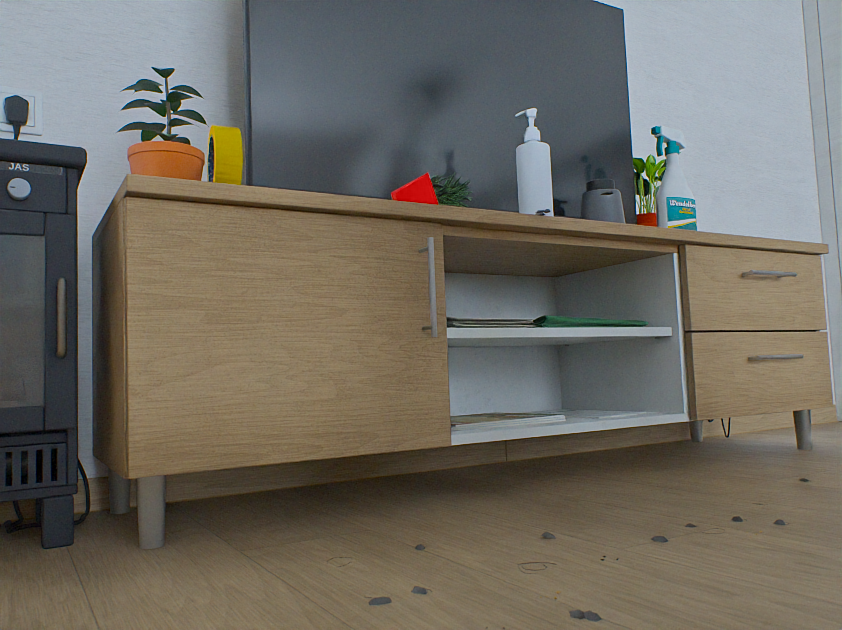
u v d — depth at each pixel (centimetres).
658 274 156.0
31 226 100.3
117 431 99.9
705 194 223.0
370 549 91.9
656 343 156.4
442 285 119.4
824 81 252.5
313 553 91.0
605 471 151.9
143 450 93.6
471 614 65.7
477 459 170.3
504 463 171.7
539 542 92.0
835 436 201.3
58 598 75.9
